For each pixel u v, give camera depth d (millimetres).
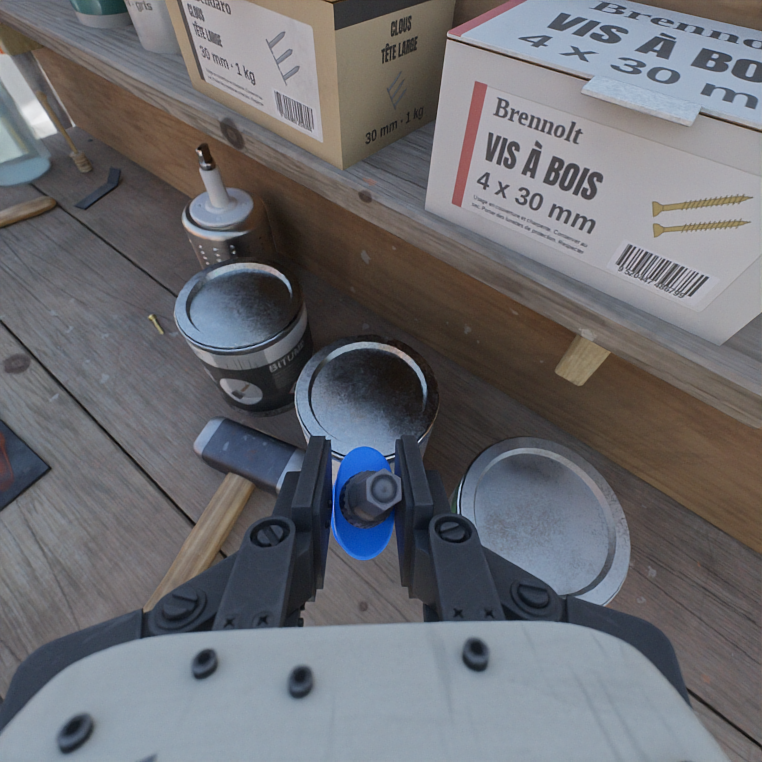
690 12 168
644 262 147
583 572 230
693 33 145
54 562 319
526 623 65
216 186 393
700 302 145
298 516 98
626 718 51
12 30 545
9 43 549
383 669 56
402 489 111
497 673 56
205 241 405
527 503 251
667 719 52
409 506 102
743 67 127
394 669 56
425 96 227
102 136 662
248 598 75
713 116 110
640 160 127
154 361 432
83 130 700
